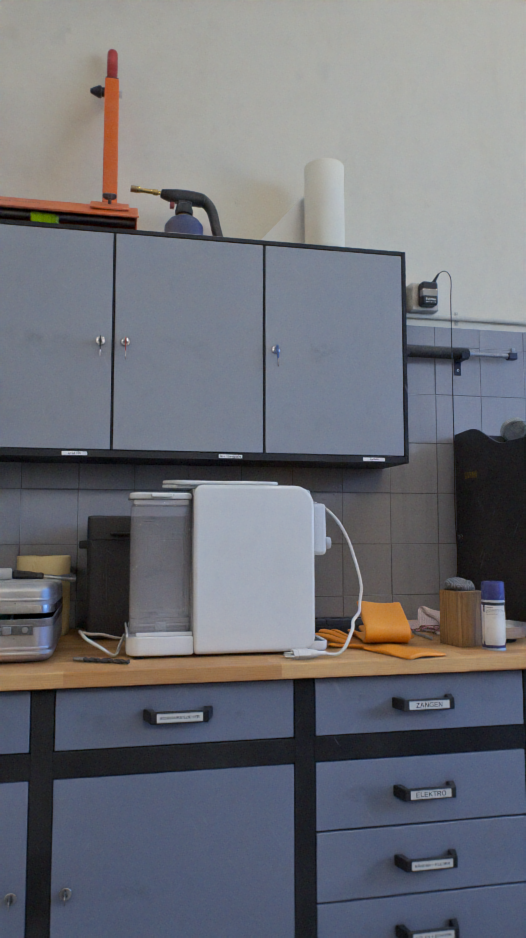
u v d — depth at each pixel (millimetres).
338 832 1439
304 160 2178
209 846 1386
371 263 1977
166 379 1837
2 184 1992
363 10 2259
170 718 1358
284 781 1425
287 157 2167
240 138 2142
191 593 1522
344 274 1958
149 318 1841
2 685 1308
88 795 1350
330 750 1449
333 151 2199
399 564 2124
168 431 1827
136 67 2096
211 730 1405
